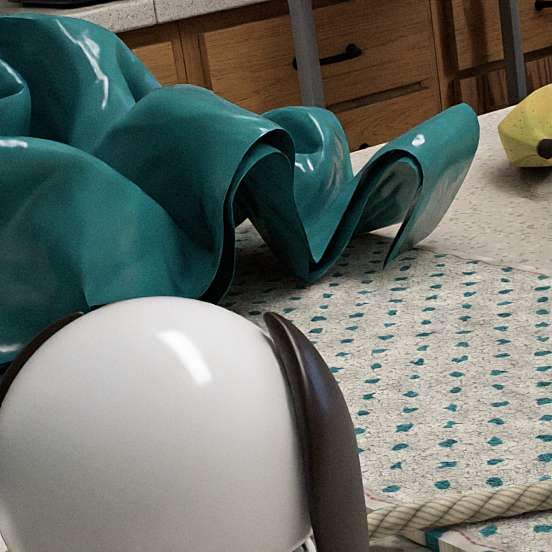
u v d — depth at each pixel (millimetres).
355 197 593
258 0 2109
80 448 272
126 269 520
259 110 2156
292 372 285
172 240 537
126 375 276
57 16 606
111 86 592
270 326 295
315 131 648
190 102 534
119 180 528
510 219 655
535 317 512
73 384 278
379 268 596
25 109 581
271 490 277
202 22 2102
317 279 594
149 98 547
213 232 537
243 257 642
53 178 525
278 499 278
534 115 703
